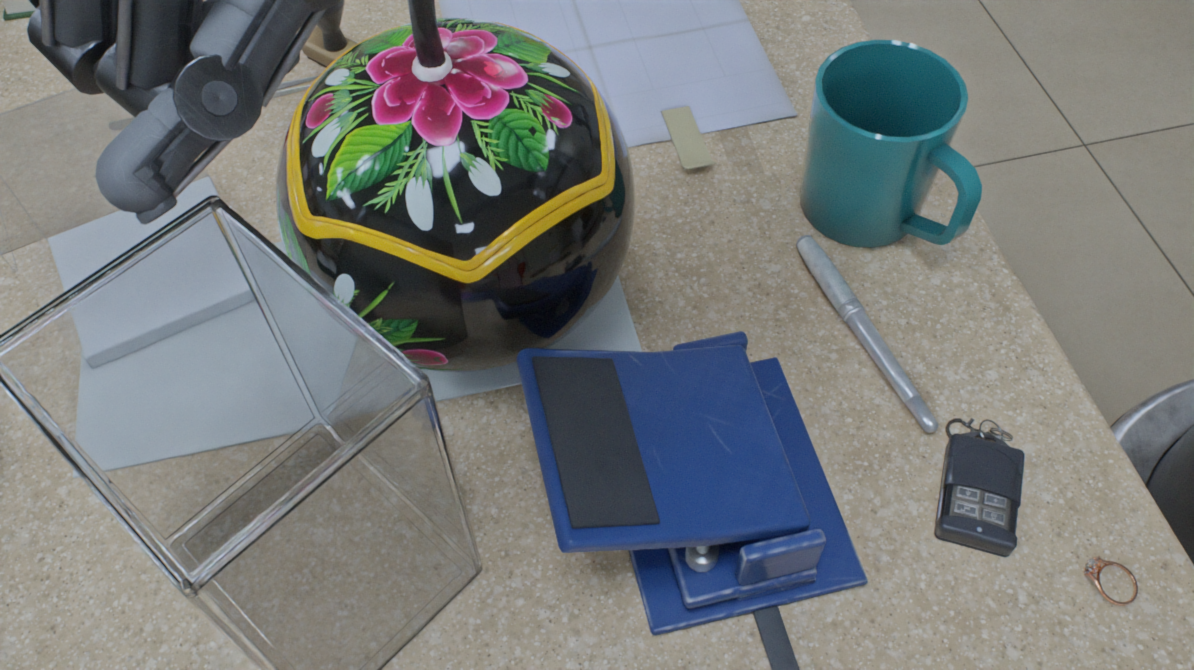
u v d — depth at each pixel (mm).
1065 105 1766
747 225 603
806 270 583
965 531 474
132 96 181
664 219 608
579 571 481
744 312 566
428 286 437
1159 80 1797
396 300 444
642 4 725
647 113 660
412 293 440
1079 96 1778
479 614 470
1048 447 513
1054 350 547
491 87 440
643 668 454
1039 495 498
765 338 556
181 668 459
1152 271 1551
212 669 458
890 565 479
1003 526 478
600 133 466
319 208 442
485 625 467
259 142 654
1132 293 1528
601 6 725
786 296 572
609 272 486
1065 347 1475
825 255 573
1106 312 1509
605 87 675
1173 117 1743
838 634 461
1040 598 468
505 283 442
